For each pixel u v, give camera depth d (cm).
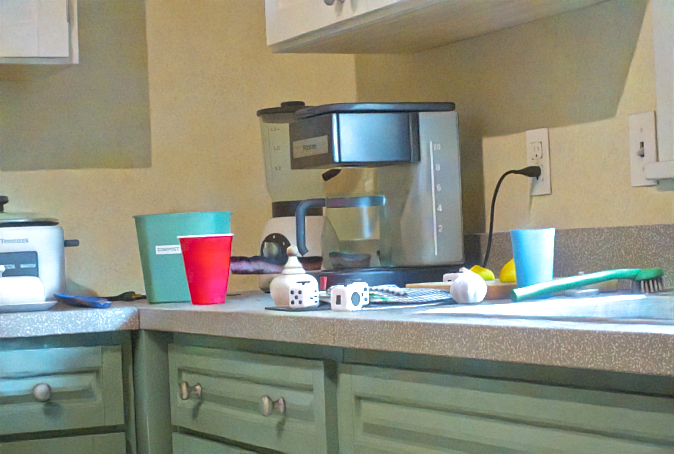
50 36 308.8
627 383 160.3
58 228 310.4
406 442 201.7
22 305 280.5
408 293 239.4
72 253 342.4
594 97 267.6
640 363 148.9
